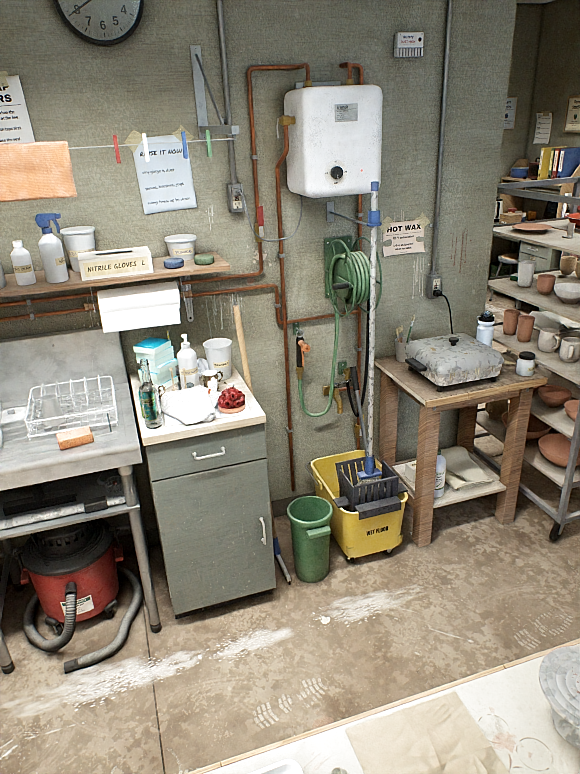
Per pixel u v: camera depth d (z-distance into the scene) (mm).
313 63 2149
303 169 2053
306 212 2364
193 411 1991
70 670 2145
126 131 2048
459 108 2389
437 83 2320
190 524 2114
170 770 1810
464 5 2233
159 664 2167
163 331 2377
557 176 5330
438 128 2395
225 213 2266
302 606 2392
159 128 2077
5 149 1530
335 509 2534
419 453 2511
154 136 2082
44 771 1825
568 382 2951
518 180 5801
